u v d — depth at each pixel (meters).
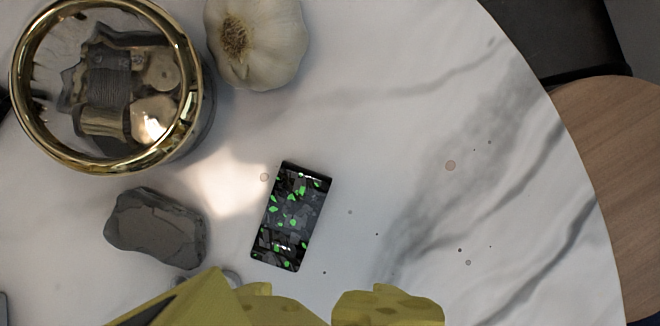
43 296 0.201
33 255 0.200
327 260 0.210
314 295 0.210
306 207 0.201
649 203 0.524
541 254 0.217
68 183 0.199
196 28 0.199
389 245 0.211
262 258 0.206
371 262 0.211
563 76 0.677
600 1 0.972
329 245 0.209
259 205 0.206
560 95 0.509
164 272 0.204
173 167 0.202
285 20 0.165
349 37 0.205
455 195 0.212
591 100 0.511
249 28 0.166
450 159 0.211
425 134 0.210
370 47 0.206
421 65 0.208
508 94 0.212
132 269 0.203
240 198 0.205
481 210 0.214
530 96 0.212
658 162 0.521
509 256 0.216
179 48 0.158
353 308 0.075
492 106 0.211
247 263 0.207
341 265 0.210
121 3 0.156
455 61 0.209
